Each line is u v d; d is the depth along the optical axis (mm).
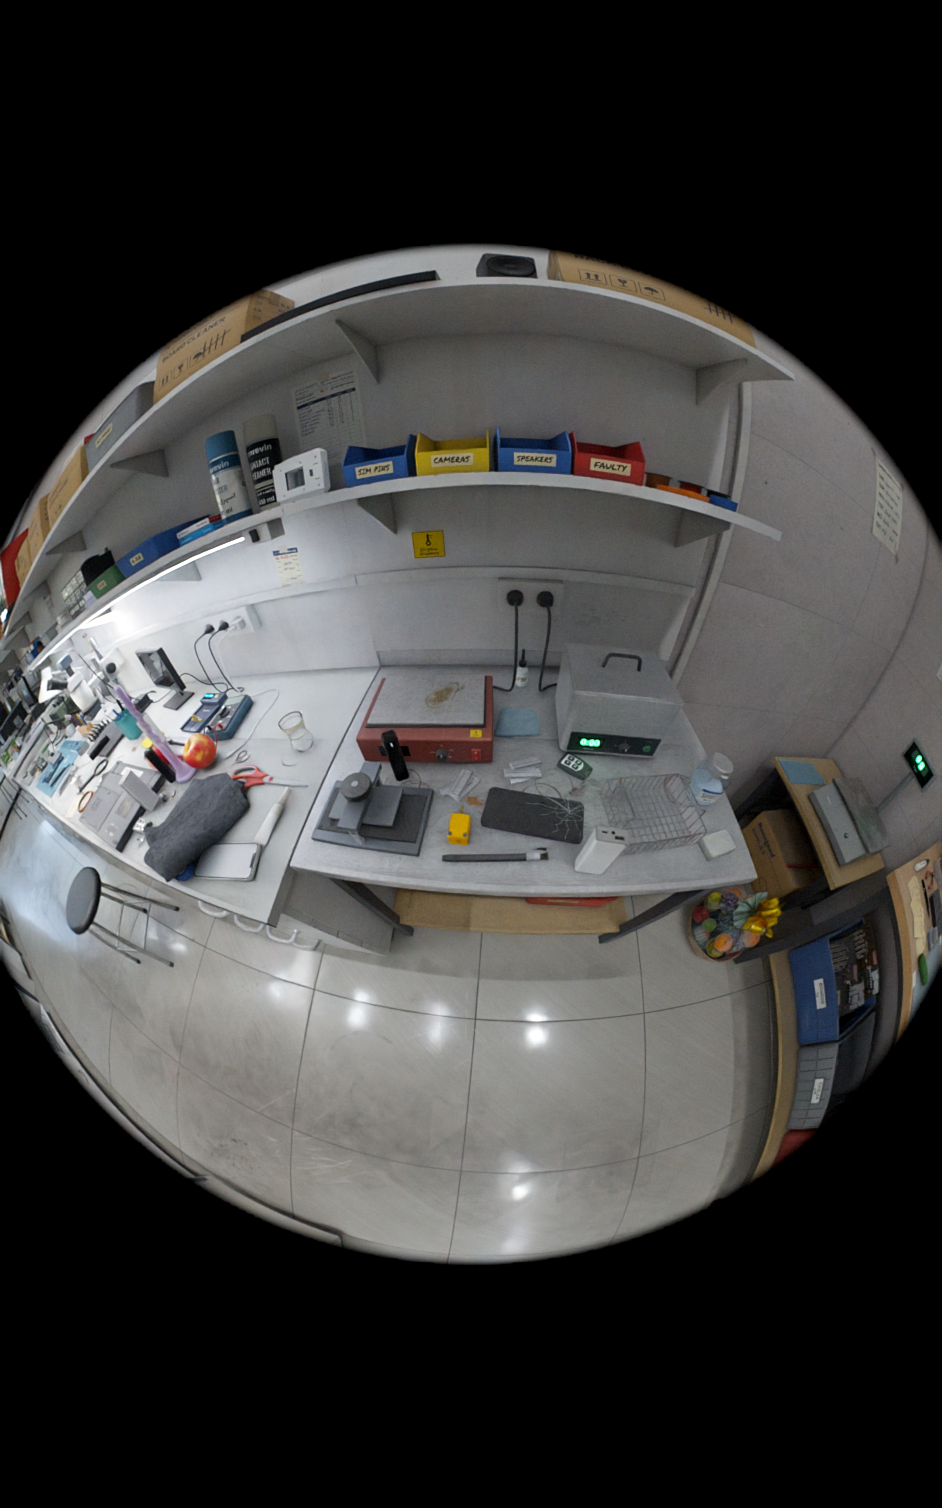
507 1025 807
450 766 574
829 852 605
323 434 386
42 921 637
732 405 236
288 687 793
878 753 598
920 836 330
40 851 1010
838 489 242
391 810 460
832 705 723
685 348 140
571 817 480
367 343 219
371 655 802
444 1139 522
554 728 633
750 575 519
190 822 456
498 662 798
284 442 385
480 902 916
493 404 352
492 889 416
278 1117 497
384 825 447
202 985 805
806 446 213
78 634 667
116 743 677
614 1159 396
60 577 434
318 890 548
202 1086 489
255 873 429
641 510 470
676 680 770
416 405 356
